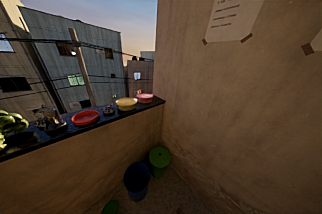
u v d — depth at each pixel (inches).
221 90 21.90
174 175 43.75
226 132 23.53
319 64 12.53
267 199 20.85
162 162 37.34
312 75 13.10
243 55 17.66
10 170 15.34
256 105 18.15
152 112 35.56
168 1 25.72
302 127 14.87
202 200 36.52
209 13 19.77
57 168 20.18
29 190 18.25
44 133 17.90
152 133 41.67
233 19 17.36
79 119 22.44
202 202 35.99
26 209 19.20
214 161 28.26
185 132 33.97
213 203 33.00
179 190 38.79
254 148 20.16
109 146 27.68
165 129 42.73
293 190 17.47
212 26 19.95
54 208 23.41
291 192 17.73
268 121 17.51
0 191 15.51
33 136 17.09
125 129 29.41
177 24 25.55
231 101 21.01
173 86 32.44
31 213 20.17
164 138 45.32
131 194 30.45
